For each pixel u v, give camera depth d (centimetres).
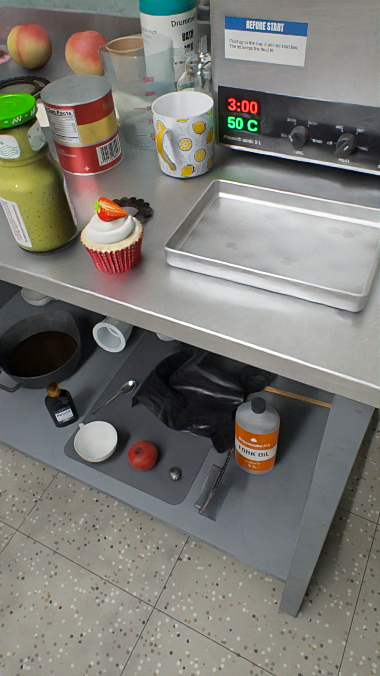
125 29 94.7
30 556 122.3
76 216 64.2
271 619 109.7
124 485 113.8
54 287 56.7
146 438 121.3
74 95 65.1
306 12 54.5
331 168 67.8
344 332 48.1
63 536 125.0
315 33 55.5
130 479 114.4
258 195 62.2
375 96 57.1
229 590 114.2
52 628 111.4
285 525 105.4
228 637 108.0
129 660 106.4
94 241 53.3
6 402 131.7
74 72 97.2
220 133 69.3
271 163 69.7
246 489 111.3
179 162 66.6
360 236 56.9
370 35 53.2
